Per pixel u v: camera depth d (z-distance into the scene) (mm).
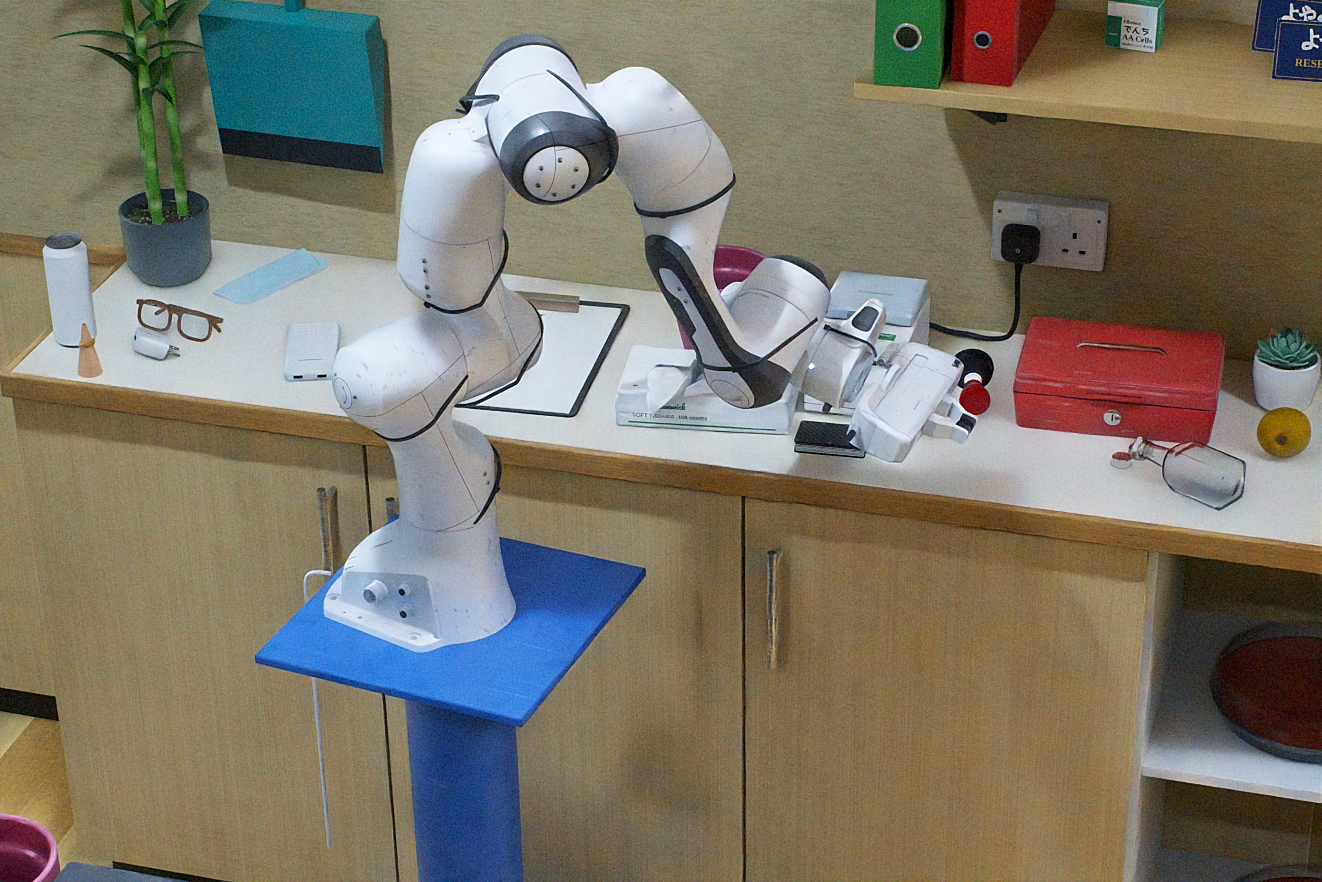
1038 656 3478
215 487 3709
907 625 3510
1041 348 3544
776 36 3654
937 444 3502
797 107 3694
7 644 4511
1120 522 3335
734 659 3609
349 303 3862
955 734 3569
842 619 3533
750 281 3168
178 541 3771
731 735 3669
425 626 3238
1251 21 3469
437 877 3425
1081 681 3478
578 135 2870
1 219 4137
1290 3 3367
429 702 3150
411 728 3344
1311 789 3513
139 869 4168
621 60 3733
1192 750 3588
